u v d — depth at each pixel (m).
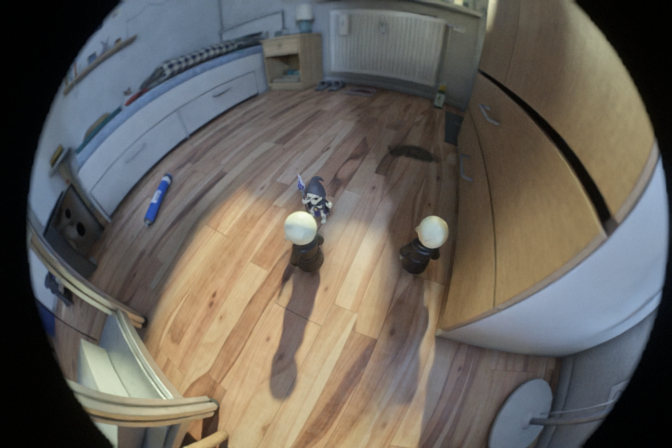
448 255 0.532
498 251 0.248
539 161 0.173
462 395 0.303
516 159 0.242
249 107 1.252
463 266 0.375
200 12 0.774
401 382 0.342
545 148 0.157
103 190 0.499
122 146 0.549
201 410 0.205
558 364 0.269
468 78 1.097
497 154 0.327
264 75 1.380
